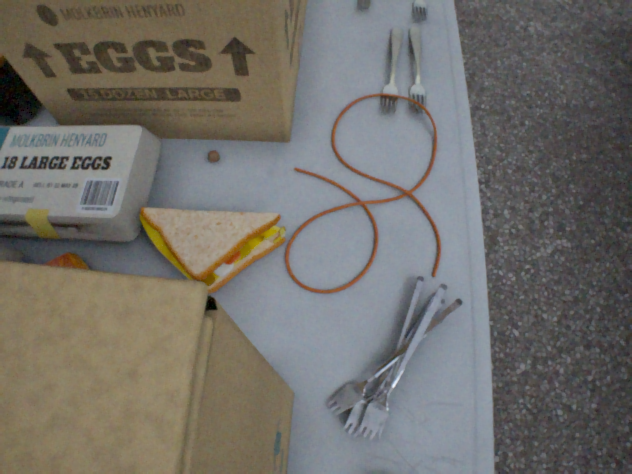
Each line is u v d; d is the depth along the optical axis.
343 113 0.584
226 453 0.120
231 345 0.120
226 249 0.446
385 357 0.451
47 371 0.084
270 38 0.407
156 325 0.089
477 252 0.501
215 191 0.537
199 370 0.092
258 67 0.445
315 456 0.410
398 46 0.632
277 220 0.462
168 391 0.083
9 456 0.077
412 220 0.519
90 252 0.503
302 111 0.590
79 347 0.087
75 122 0.545
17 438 0.079
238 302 0.477
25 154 0.482
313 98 0.600
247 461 0.157
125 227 0.458
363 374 0.444
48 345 0.087
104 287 0.092
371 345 0.457
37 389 0.083
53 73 0.458
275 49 0.420
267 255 0.501
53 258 0.500
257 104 0.500
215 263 0.437
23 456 0.077
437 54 0.639
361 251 0.502
